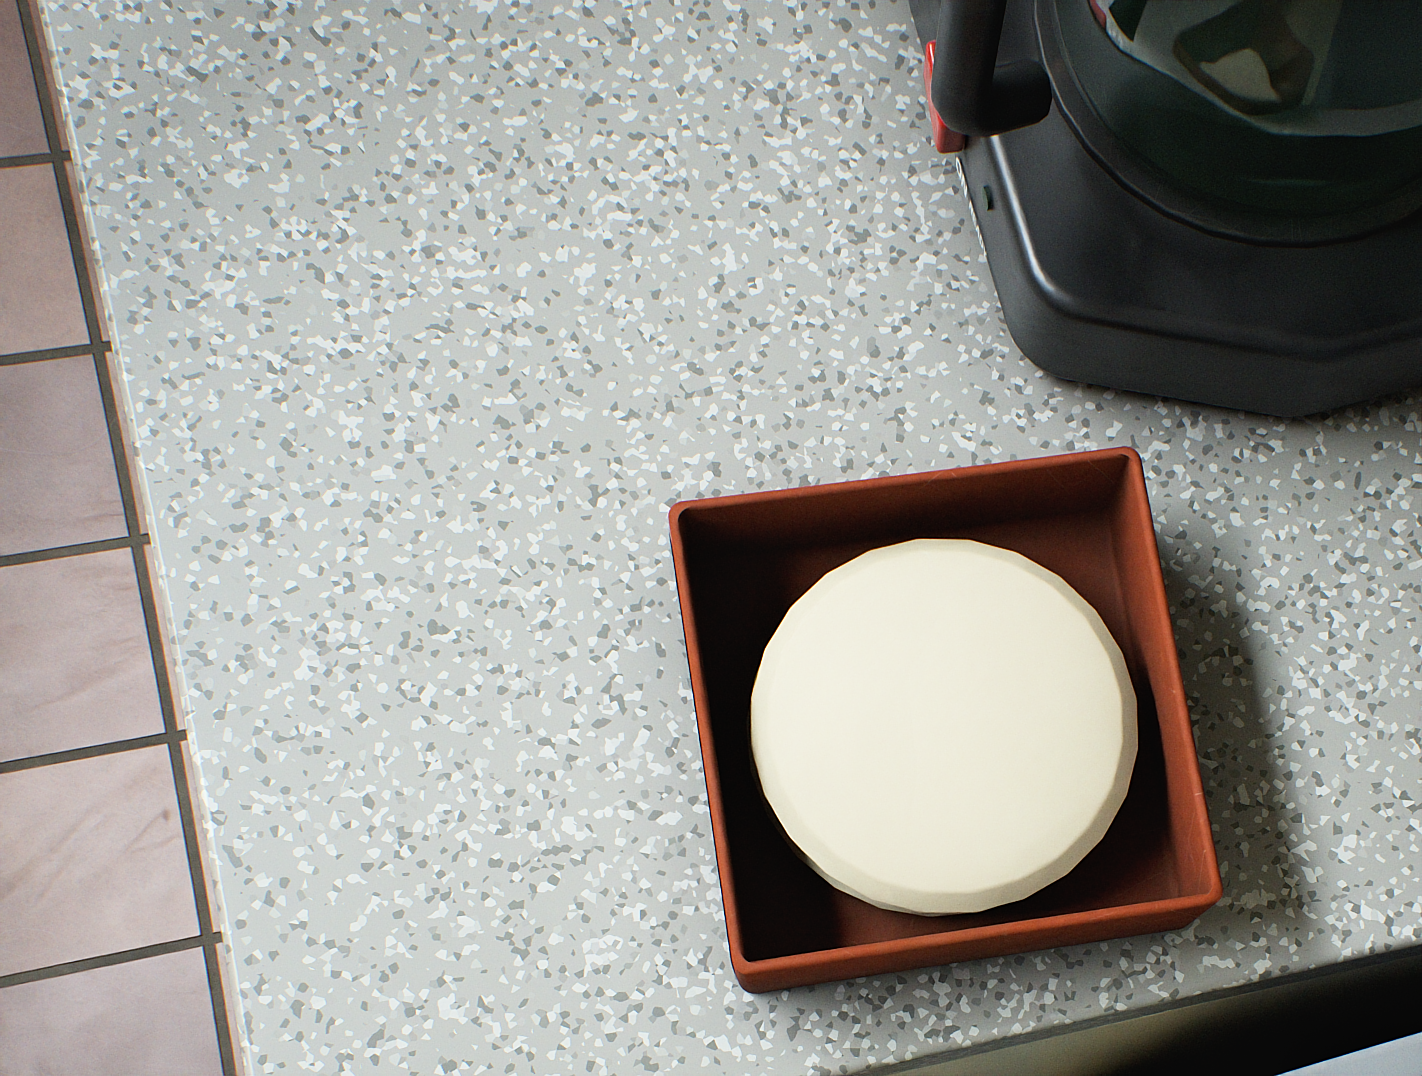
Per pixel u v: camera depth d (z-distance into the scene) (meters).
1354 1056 0.374
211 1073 1.336
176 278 0.492
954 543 0.464
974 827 0.443
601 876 0.469
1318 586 0.499
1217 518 0.500
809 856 0.447
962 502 0.471
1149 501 0.500
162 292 0.491
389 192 0.501
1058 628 0.457
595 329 0.498
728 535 0.468
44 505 1.409
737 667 0.478
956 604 0.454
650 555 0.487
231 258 0.494
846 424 0.498
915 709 0.448
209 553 0.478
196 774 0.467
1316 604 0.498
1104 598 0.489
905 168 0.514
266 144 0.501
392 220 0.500
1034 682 0.452
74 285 1.444
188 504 0.480
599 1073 0.459
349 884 0.464
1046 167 0.468
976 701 0.449
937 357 0.504
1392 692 0.494
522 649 0.479
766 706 0.450
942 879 0.444
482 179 0.504
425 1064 0.457
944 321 0.506
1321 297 0.467
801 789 0.445
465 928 0.464
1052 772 0.448
